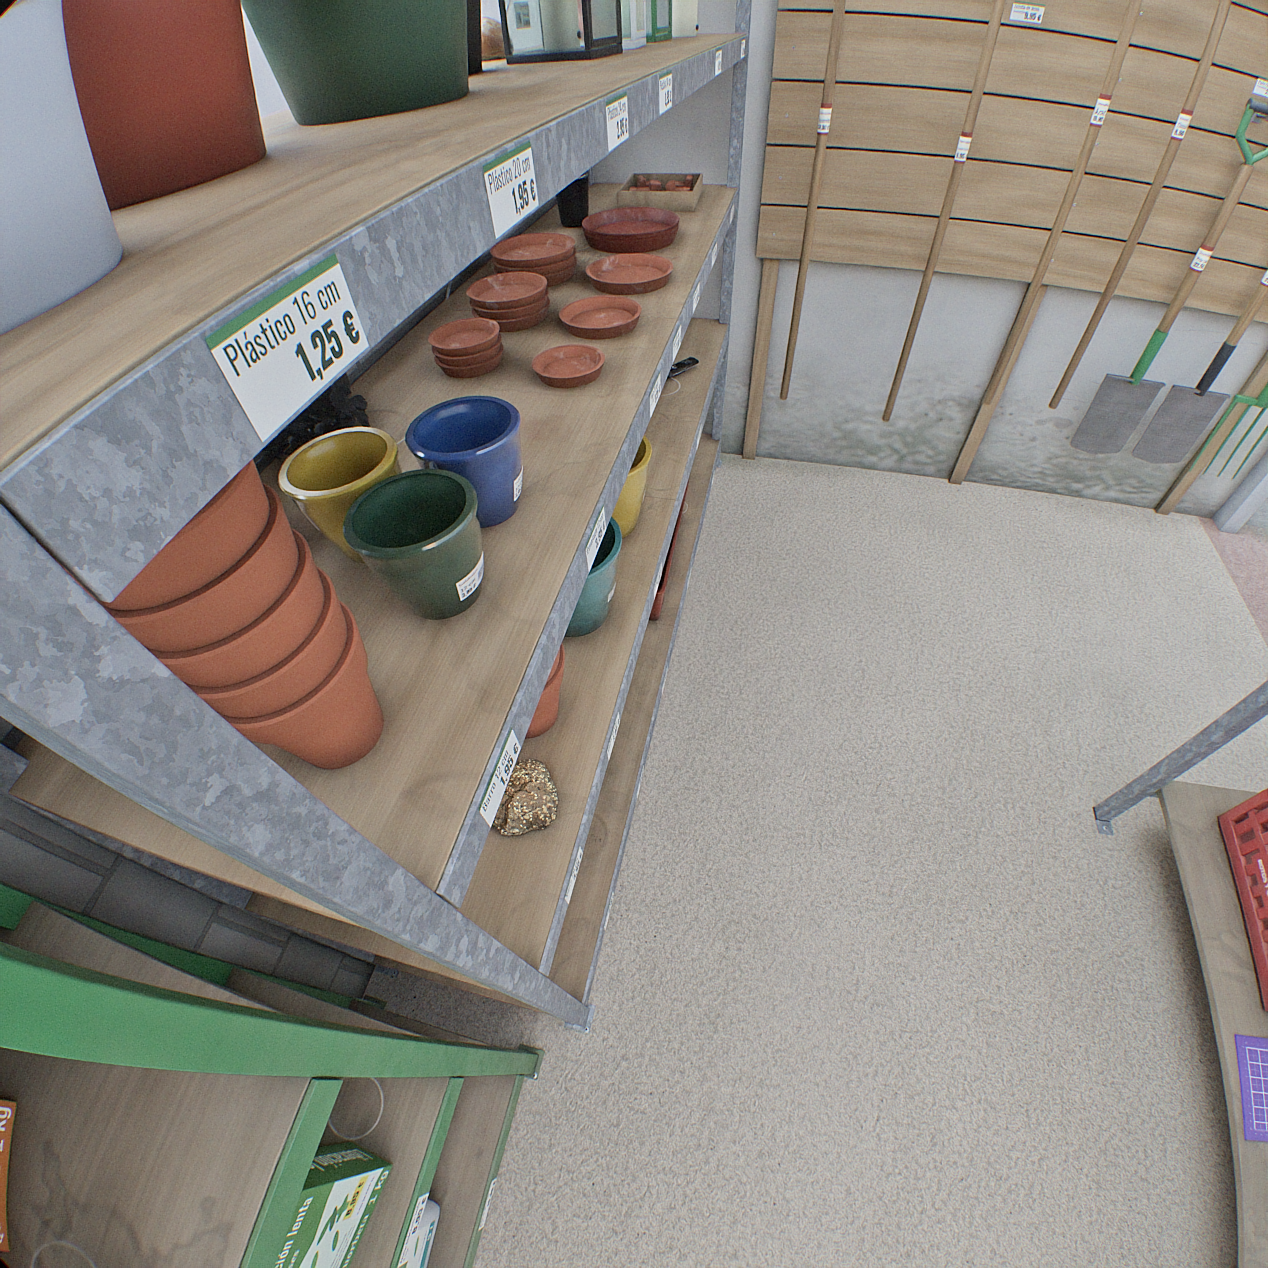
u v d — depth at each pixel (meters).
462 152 0.301
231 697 0.325
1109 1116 0.964
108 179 0.293
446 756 0.456
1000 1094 1.008
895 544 1.962
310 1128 0.384
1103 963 1.137
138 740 0.164
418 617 0.550
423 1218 0.763
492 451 0.544
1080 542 1.947
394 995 1.160
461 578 0.509
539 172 0.359
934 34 1.191
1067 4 1.068
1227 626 1.691
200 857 0.406
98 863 0.576
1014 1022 1.084
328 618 0.358
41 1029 0.195
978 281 1.636
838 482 2.185
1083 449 1.855
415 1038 0.578
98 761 0.153
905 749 1.481
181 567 0.261
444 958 0.414
